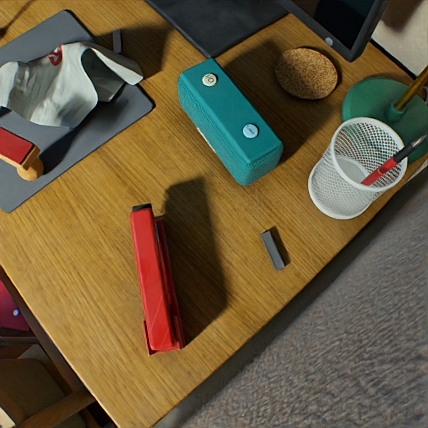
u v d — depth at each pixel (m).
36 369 0.894
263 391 0.246
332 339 0.224
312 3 0.381
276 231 0.437
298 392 0.187
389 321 0.170
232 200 0.448
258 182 0.456
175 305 0.401
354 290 0.294
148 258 0.373
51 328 0.394
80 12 0.538
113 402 0.373
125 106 0.481
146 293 0.362
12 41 0.514
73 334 0.393
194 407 0.424
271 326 0.544
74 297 0.406
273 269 0.423
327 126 0.484
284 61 0.508
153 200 0.445
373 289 0.246
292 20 0.542
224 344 0.396
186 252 0.427
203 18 0.522
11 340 0.821
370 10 0.329
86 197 0.444
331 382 0.163
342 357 0.181
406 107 0.475
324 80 0.502
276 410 0.189
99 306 0.404
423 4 0.446
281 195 0.452
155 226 0.390
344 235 0.438
